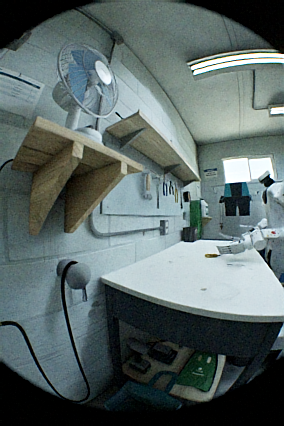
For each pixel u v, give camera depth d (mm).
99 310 528
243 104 1295
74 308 434
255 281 399
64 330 377
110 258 613
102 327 526
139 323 435
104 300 559
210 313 296
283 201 526
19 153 224
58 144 215
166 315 382
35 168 319
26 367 195
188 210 1710
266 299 272
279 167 1717
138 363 521
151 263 741
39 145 208
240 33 423
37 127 158
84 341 431
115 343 498
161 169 1105
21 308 281
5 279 265
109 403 263
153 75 1121
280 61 449
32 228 317
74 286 363
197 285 455
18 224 321
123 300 487
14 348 204
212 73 929
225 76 975
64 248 439
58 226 428
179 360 565
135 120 540
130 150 774
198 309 316
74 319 423
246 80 930
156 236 987
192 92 1308
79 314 445
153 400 307
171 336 359
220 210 2318
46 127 167
